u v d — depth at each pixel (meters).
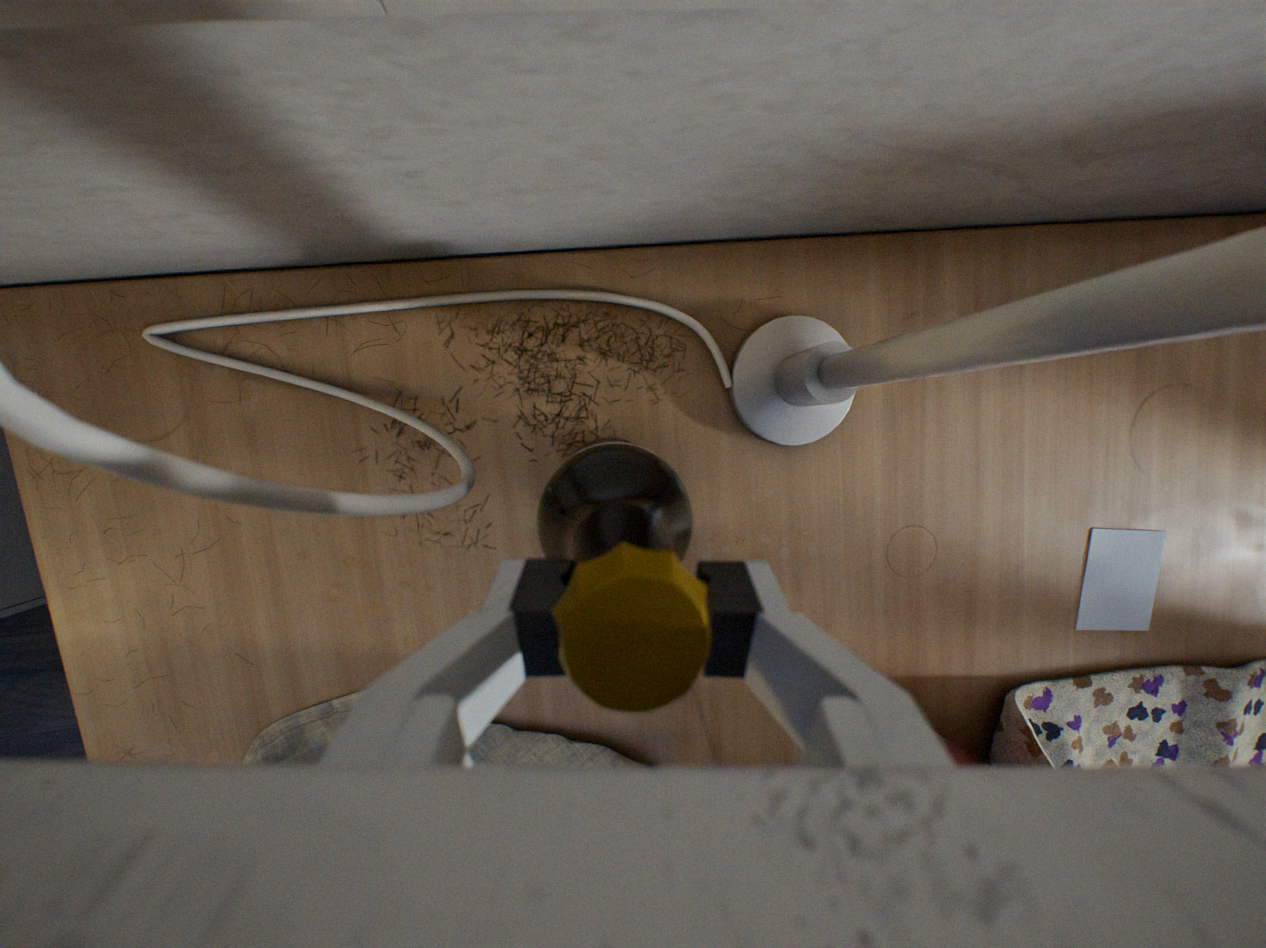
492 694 0.074
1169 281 0.081
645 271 0.251
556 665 0.081
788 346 0.250
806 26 0.116
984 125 0.166
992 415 0.278
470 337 0.247
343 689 0.263
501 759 0.269
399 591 0.259
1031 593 0.294
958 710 0.299
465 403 0.251
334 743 0.052
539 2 0.091
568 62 0.121
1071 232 0.269
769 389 0.251
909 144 0.175
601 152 0.163
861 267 0.261
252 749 0.259
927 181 0.207
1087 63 0.138
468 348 0.248
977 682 0.298
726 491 0.269
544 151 0.160
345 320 0.241
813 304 0.261
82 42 0.102
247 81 0.118
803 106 0.148
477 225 0.212
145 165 0.147
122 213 0.174
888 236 0.260
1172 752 0.308
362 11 0.089
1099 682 0.296
